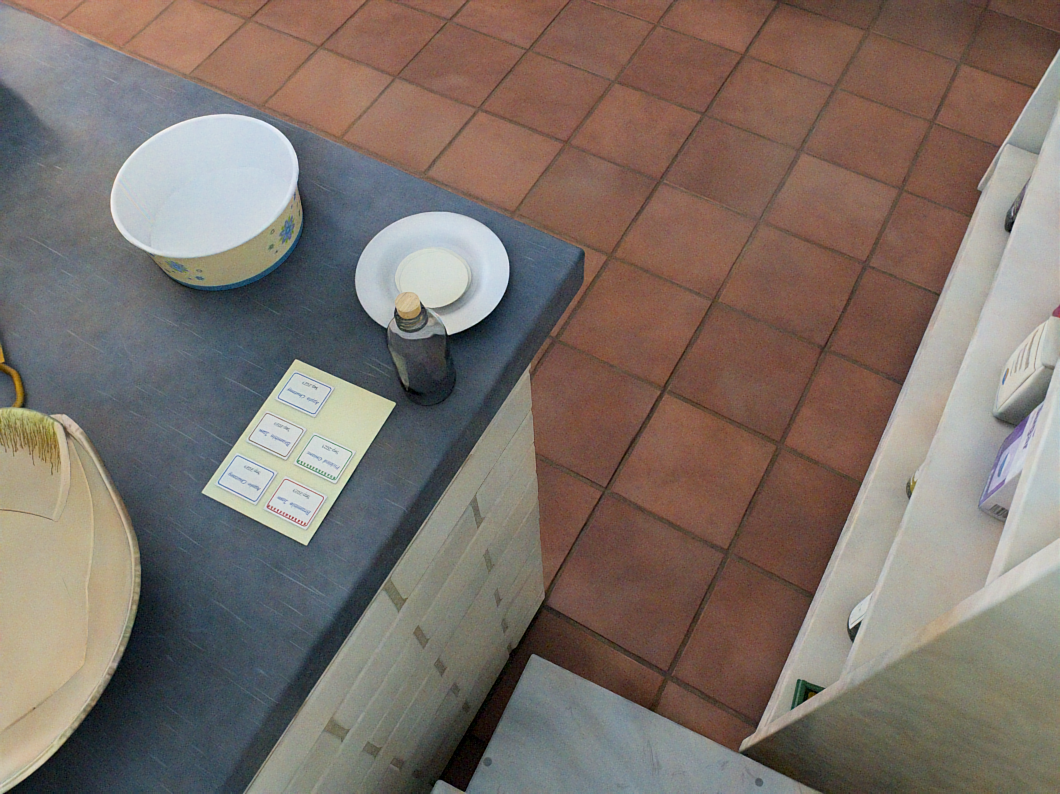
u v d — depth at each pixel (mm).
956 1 2083
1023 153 1645
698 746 1043
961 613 565
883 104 1915
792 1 2095
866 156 1837
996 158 1701
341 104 1961
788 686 1179
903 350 1598
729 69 1980
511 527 942
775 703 1174
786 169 1825
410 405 593
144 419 594
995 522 911
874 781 995
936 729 744
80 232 679
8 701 497
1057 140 1178
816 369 1586
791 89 1943
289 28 2099
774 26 2050
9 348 626
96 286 652
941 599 873
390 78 1998
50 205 694
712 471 1491
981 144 1846
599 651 1347
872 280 1678
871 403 1546
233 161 693
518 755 1045
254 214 671
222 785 480
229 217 670
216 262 610
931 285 1668
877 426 1523
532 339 634
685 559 1416
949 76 1952
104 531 524
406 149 1885
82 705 461
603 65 1998
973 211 1756
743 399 1558
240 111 740
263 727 496
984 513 917
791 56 1997
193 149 674
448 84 1982
